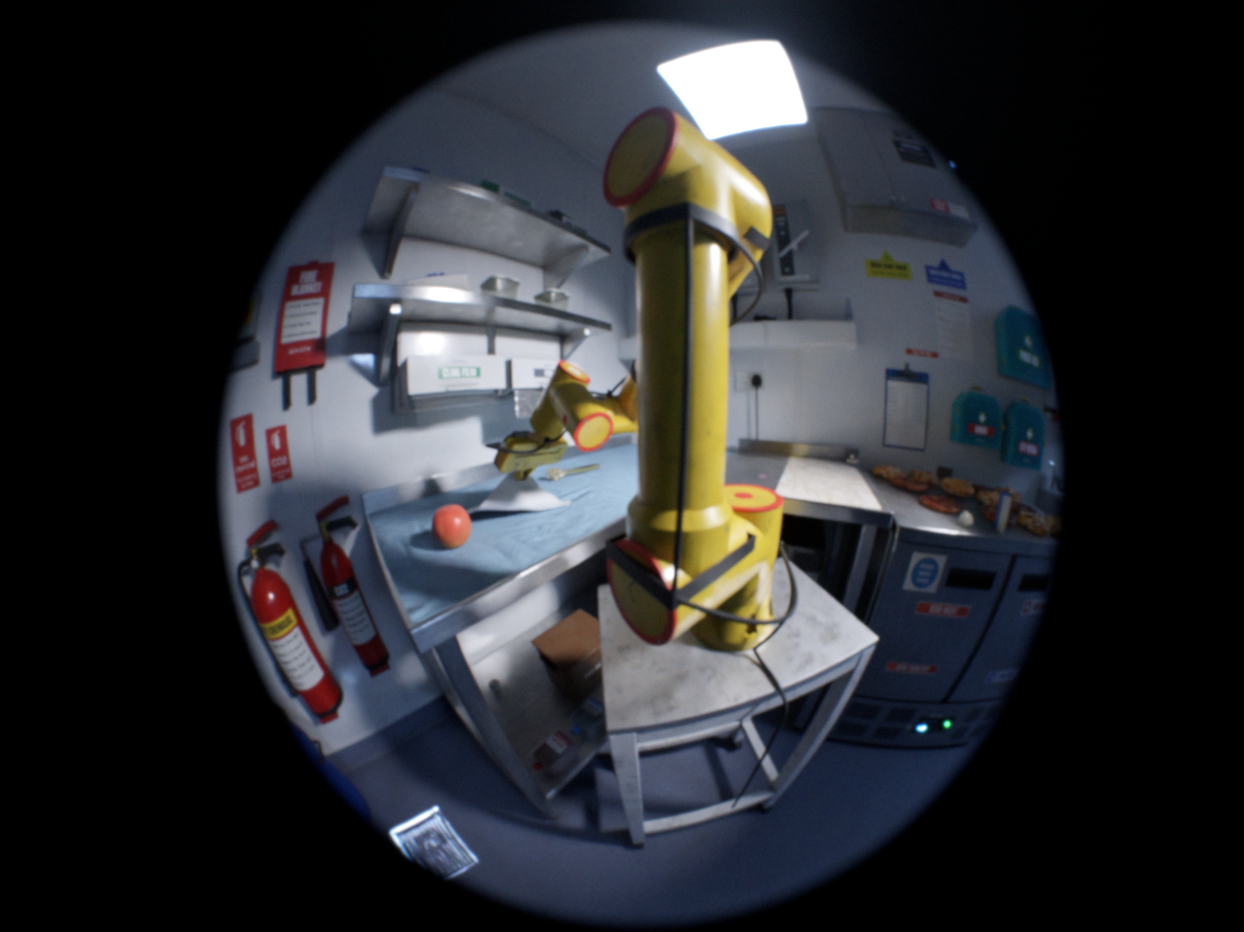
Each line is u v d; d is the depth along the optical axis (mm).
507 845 383
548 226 774
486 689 838
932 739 417
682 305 216
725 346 241
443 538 448
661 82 576
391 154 366
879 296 877
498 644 1092
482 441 997
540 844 418
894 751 515
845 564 1139
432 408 717
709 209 185
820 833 356
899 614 538
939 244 592
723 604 383
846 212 727
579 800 601
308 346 388
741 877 293
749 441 1344
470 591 358
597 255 1036
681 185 177
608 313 1509
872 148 478
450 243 719
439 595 339
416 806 386
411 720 682
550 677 903
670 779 686
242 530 239
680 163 165
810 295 1065
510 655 1028
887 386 952
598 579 1680
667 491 257
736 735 745
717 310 224
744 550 306
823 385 1134
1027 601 239
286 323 301
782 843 373
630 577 294
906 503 639
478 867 263
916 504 621
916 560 504
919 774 351
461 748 701
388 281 579
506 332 889
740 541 319
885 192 549
